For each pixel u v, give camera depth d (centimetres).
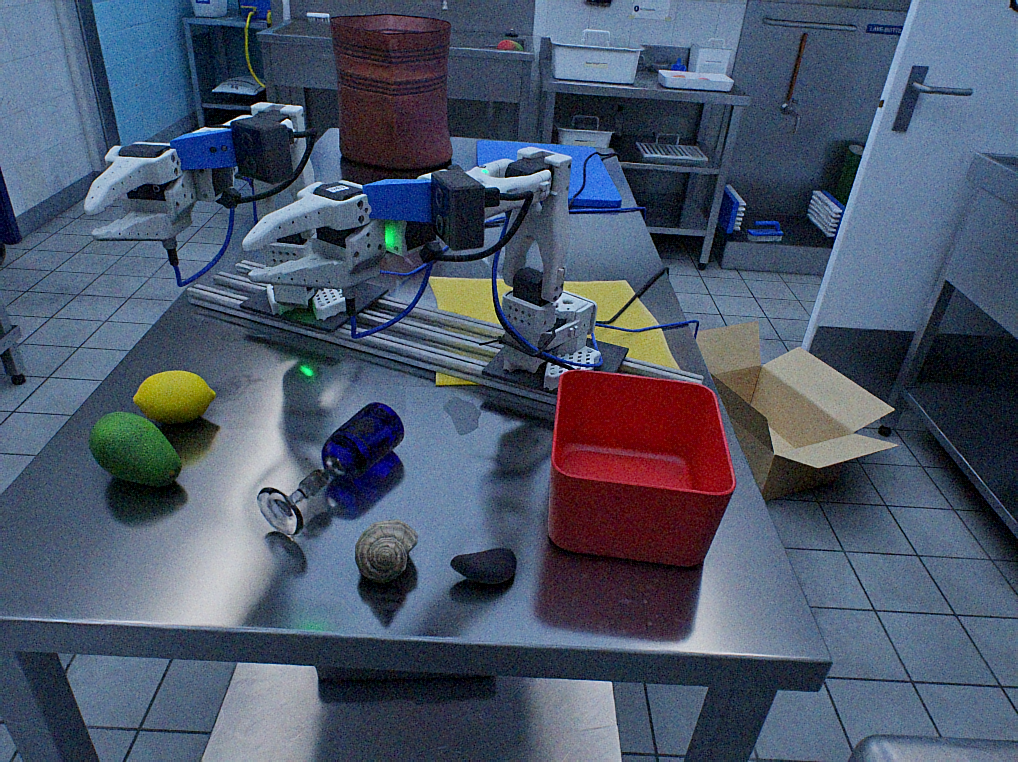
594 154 170.6
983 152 212.3
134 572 58.9
